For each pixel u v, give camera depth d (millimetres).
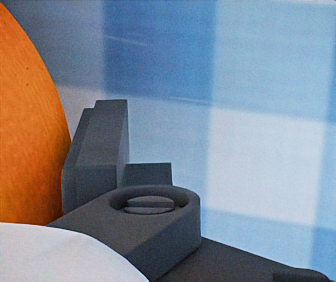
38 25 168
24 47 131
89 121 123
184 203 99
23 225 72
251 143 164
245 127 163
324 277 84
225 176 169
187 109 165
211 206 172
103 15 163
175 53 161
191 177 171
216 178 170
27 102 123
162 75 164
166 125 168
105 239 85
